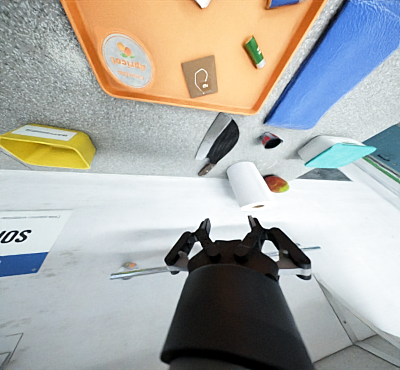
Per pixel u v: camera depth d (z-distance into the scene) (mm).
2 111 260
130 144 371
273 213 560
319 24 191
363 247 544
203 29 184
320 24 191
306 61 227
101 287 298
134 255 352
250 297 68
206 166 486
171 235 408
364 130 405
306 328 329
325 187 790
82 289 290
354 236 574
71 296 279
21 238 323
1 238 315
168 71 224
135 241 375
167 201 486
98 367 231
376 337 341
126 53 161
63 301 272
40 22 167
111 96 253
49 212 375
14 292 266
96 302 281
